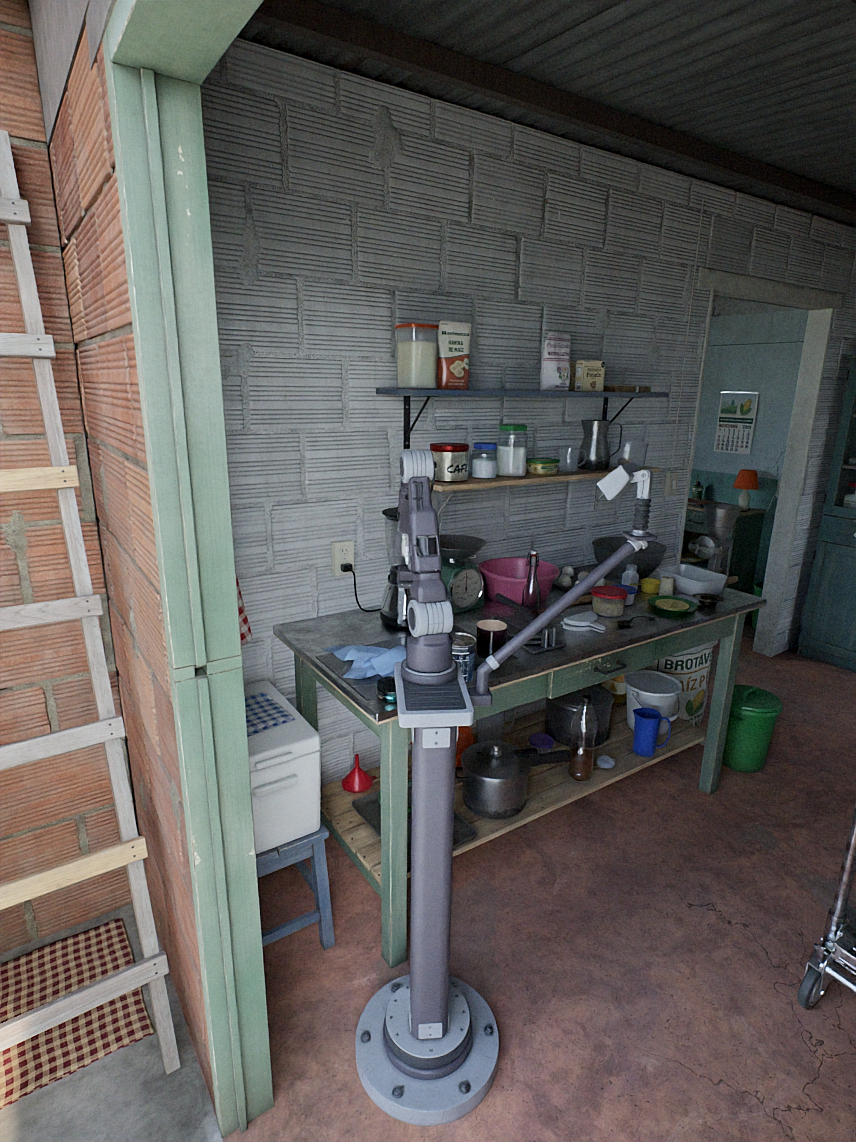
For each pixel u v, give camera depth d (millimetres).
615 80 1846
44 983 1779
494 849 2340
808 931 2007
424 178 2031
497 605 2336
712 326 4752
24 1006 1713
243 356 1852
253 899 1322
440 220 2101
